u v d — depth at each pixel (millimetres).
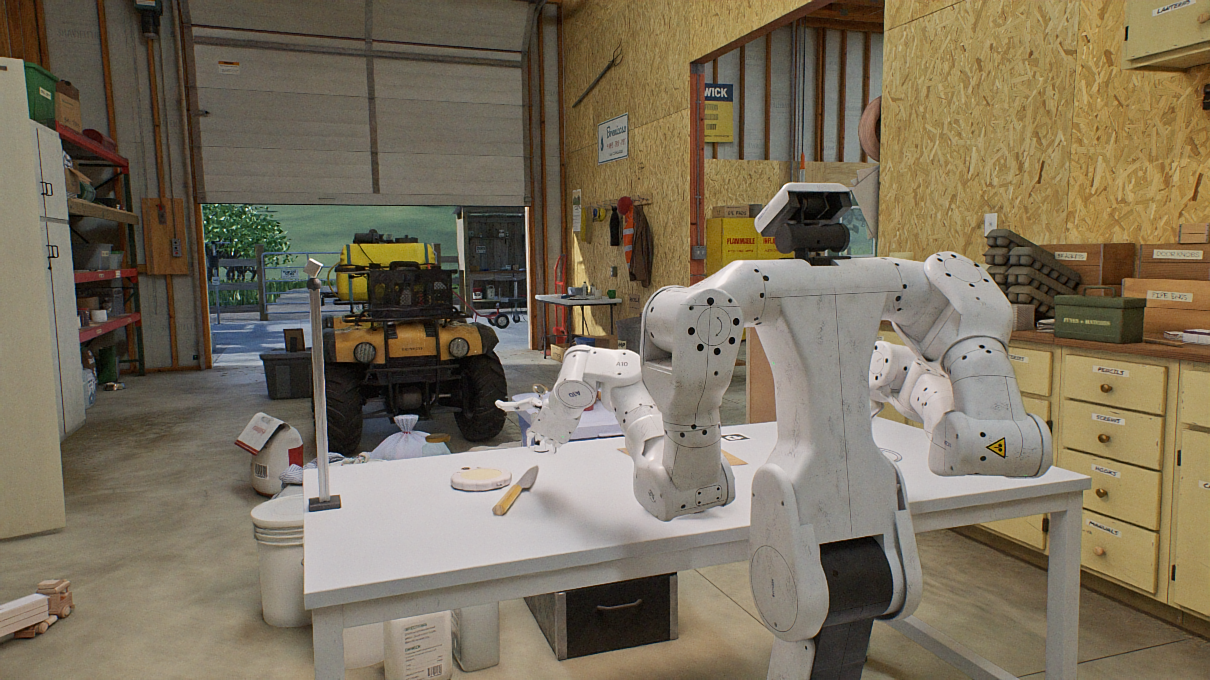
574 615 2473
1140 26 2896
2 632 2632
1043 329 3136
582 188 9559
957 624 2686
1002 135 3853
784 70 11160
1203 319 2885
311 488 1729
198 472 4693
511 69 9728
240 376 8354
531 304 10138
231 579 3143
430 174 9515
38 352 3627
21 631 2701
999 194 3883
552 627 2522
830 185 1260
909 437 2109
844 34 11361
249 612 2852
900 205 4513
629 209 7920
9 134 3514
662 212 7472
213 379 8182
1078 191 3500
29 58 8016
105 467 4851
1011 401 1146
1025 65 3721
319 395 1578
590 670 2414
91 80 8410
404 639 2285
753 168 11040
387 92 9266
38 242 3597
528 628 2685
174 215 8659
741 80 10896
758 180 11085
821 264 1253
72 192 6161
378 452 3529
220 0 8435
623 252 8433
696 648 2536
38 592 2806
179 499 4184
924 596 2898
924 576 3071
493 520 1502
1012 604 2834
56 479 3704
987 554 3285
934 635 2150
